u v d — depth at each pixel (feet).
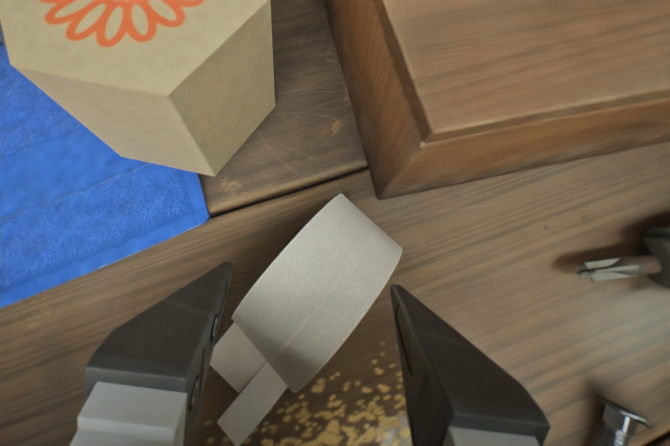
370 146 0.673
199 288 0.424
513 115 0.380
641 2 0.447
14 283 0.628
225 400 0.563
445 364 0.355
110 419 0.273
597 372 0.573
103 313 0.618
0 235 0.665
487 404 0.313
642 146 0.729
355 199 0.700
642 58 0.410
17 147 0.742
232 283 0.637
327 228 0.468
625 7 0.443
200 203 0.687
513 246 0.659
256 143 0.755
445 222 0.679
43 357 0.591
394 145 0.517
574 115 0.430
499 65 0.408
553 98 0.388
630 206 0.688
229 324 0.609
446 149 0.442
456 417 0.302
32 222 0.674
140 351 0.315
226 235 0.673
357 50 0.641
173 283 0.638
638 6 0.444
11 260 0.645
